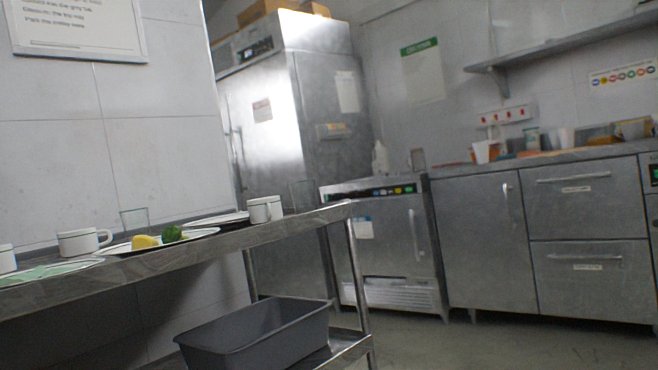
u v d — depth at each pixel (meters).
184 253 0.814
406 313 2.839
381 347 2.379
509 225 2.099
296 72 2.900
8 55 1.097
